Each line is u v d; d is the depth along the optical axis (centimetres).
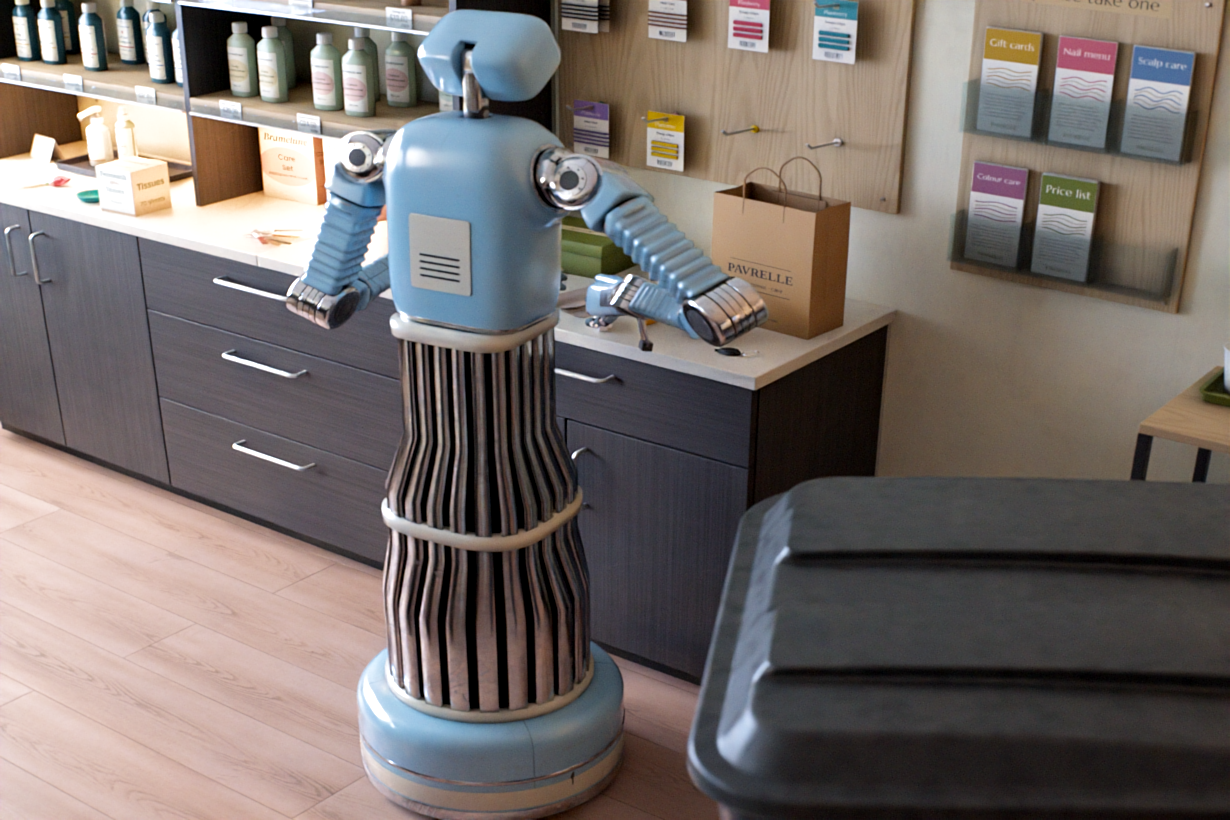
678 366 309.6
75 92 410.9
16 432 469.6
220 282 372.4
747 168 340.3
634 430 323.5
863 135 321.9
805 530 180.3
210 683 350.6
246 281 373.2
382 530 379.7
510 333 270.4
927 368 336.2
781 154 334.3
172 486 434.3
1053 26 291.4
